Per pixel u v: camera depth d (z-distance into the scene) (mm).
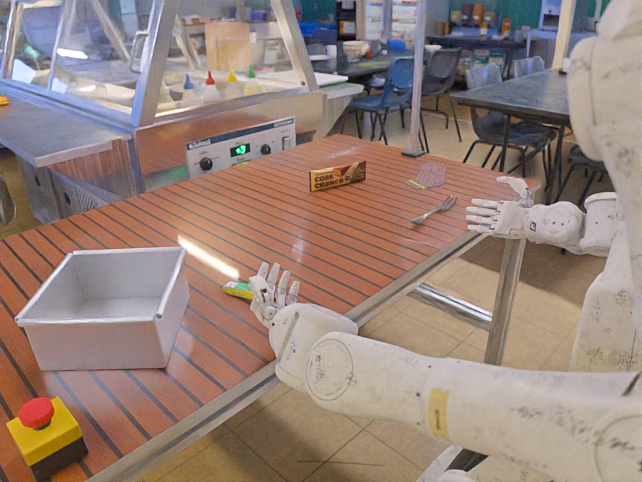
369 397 481
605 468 331
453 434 428
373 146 1775
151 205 1322
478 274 2368
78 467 581
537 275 2346
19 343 798
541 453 369
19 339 808
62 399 684
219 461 1439
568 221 844
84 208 2114
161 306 714
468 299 2179
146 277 899
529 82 2952
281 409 1624
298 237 1134
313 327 572
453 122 5066
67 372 735
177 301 830
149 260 883
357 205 1294
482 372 432
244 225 1197
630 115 313
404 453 1454
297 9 8386
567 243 867
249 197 1358
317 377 526
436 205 1286
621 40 317
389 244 1095
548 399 370
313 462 1433
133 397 689
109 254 873
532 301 2152
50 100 1874
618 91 312
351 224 1191
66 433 567
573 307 2101
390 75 3494
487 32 5971
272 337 650
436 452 1454
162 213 1272
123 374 732
